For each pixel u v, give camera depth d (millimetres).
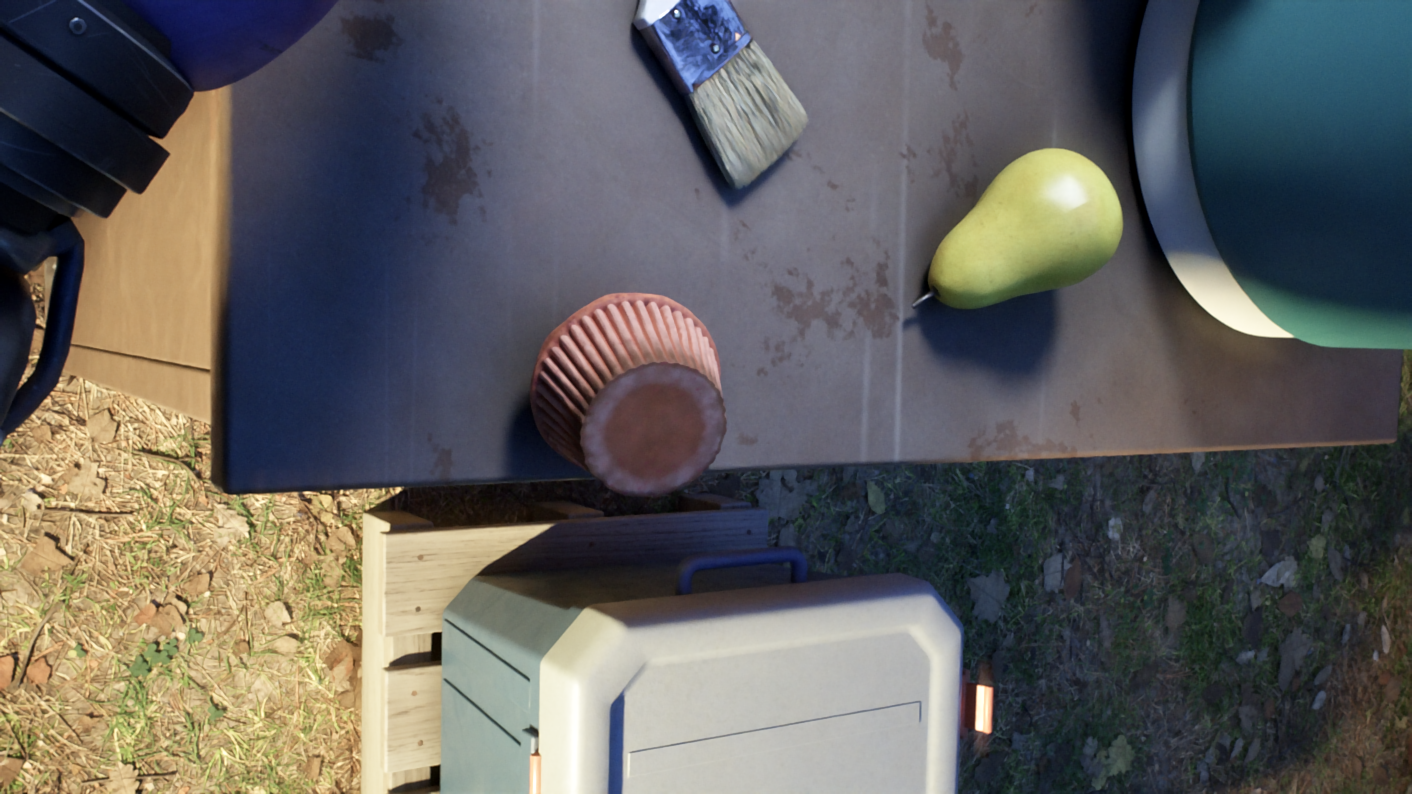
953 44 618
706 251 552
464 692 1217
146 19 268
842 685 1119
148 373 674
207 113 539
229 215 446
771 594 1093
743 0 552
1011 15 637
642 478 472
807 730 1100
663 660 1017
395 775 1296
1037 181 587
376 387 478
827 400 593
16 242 282
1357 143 578
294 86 454
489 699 1152
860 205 595
